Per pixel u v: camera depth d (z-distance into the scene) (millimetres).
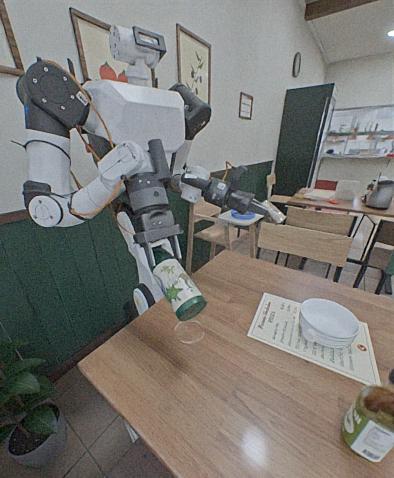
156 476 533
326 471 338
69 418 1020
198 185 653
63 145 506
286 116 3096
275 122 2990
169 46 1242
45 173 498
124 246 1335
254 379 470
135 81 553
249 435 380
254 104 2320
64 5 812
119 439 946
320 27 3214
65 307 1117
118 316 1446
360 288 1909
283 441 372
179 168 898
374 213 1592
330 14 2890
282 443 370
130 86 520
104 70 983
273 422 398
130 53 511
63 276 1066
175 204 1639
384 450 317
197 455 356
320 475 334
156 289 844
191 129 732
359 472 337
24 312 962
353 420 339
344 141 7783
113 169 461
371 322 616
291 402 428
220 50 1625
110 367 498
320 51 3938
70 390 1137
